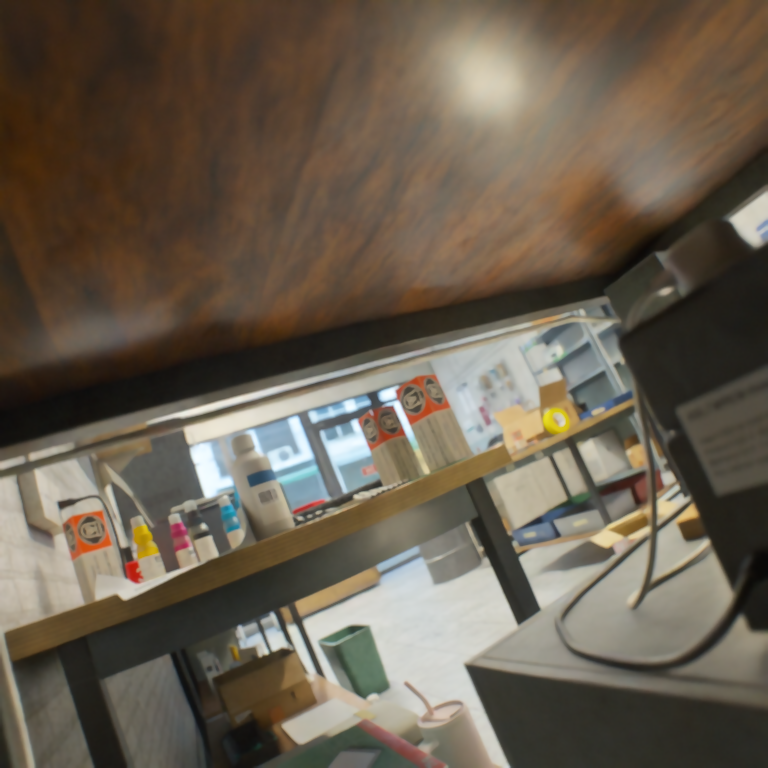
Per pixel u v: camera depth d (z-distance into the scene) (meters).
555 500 4.767
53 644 0.402
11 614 0.453
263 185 0.245
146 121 0.177
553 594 2.341
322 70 0.190
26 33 0.126
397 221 0.332
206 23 0.149
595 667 0.255
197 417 0.371
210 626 0.498
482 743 0.740
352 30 0.176
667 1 0.214
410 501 0.605
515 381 6.146
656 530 0.261
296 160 0.237
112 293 0.270
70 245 0.219
